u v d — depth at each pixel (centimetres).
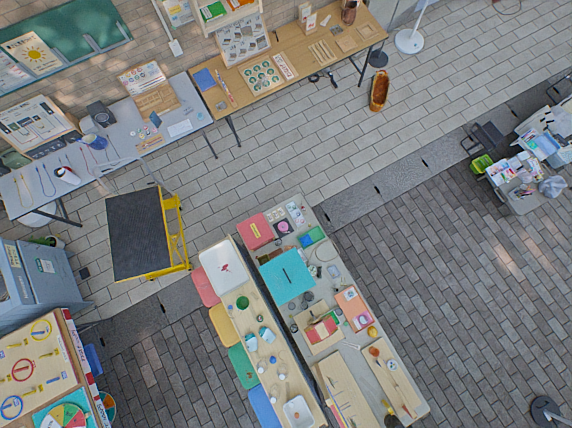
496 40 372.4
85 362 224.4
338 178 328.7
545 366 281.4
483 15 382.3
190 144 339.7
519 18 380.5
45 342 219.3
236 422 271.4
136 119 269.0
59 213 320.6
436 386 277.7
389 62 365.3
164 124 267.6
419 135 341.0
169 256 245.1
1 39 191.3
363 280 301.7
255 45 279.5
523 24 378.1
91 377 222.8
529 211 294.9
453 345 286.3
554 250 308.1
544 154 314.9
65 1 192.1
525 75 359.7
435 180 327.5
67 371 214.4
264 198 323.5
